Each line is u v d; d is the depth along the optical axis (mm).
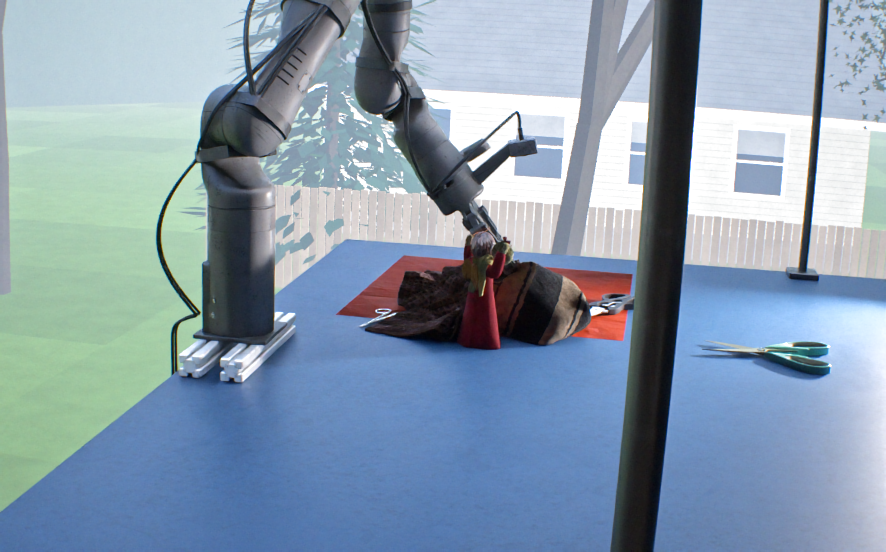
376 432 1295
